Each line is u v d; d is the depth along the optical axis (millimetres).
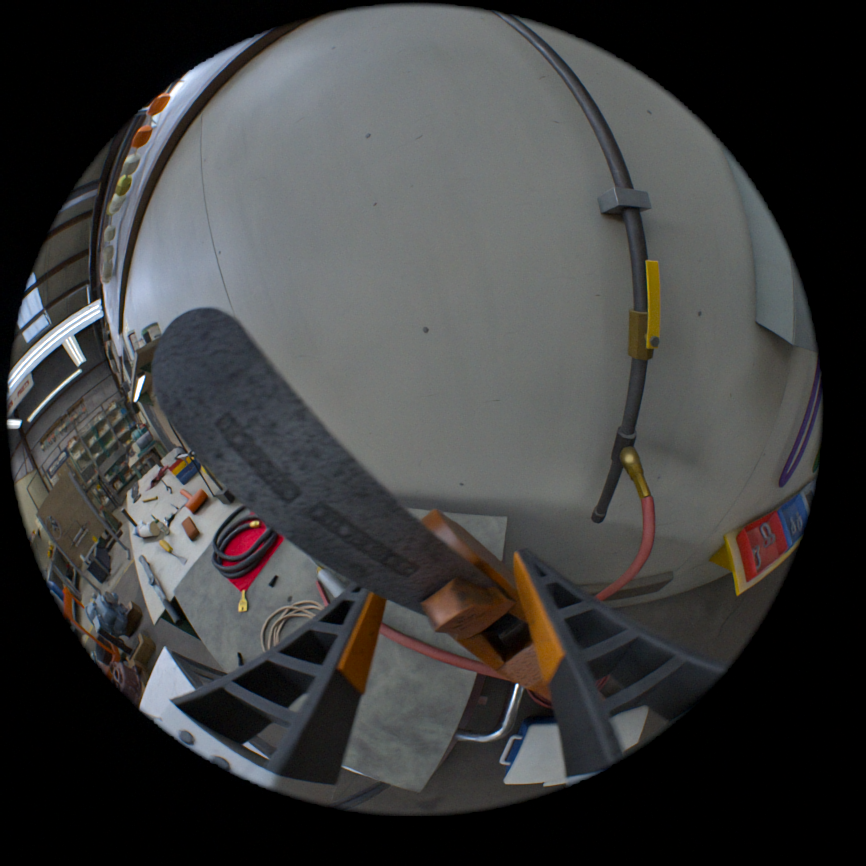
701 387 195
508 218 209
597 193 149
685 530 315
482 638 67
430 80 106
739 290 89
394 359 362
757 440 138
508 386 324
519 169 169
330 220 269
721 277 105
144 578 365
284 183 243
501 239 226
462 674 177
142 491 994
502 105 115
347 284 319
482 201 207
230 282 383
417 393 382
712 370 173
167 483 1000
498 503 458
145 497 905
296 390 479
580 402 295
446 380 352
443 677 178
